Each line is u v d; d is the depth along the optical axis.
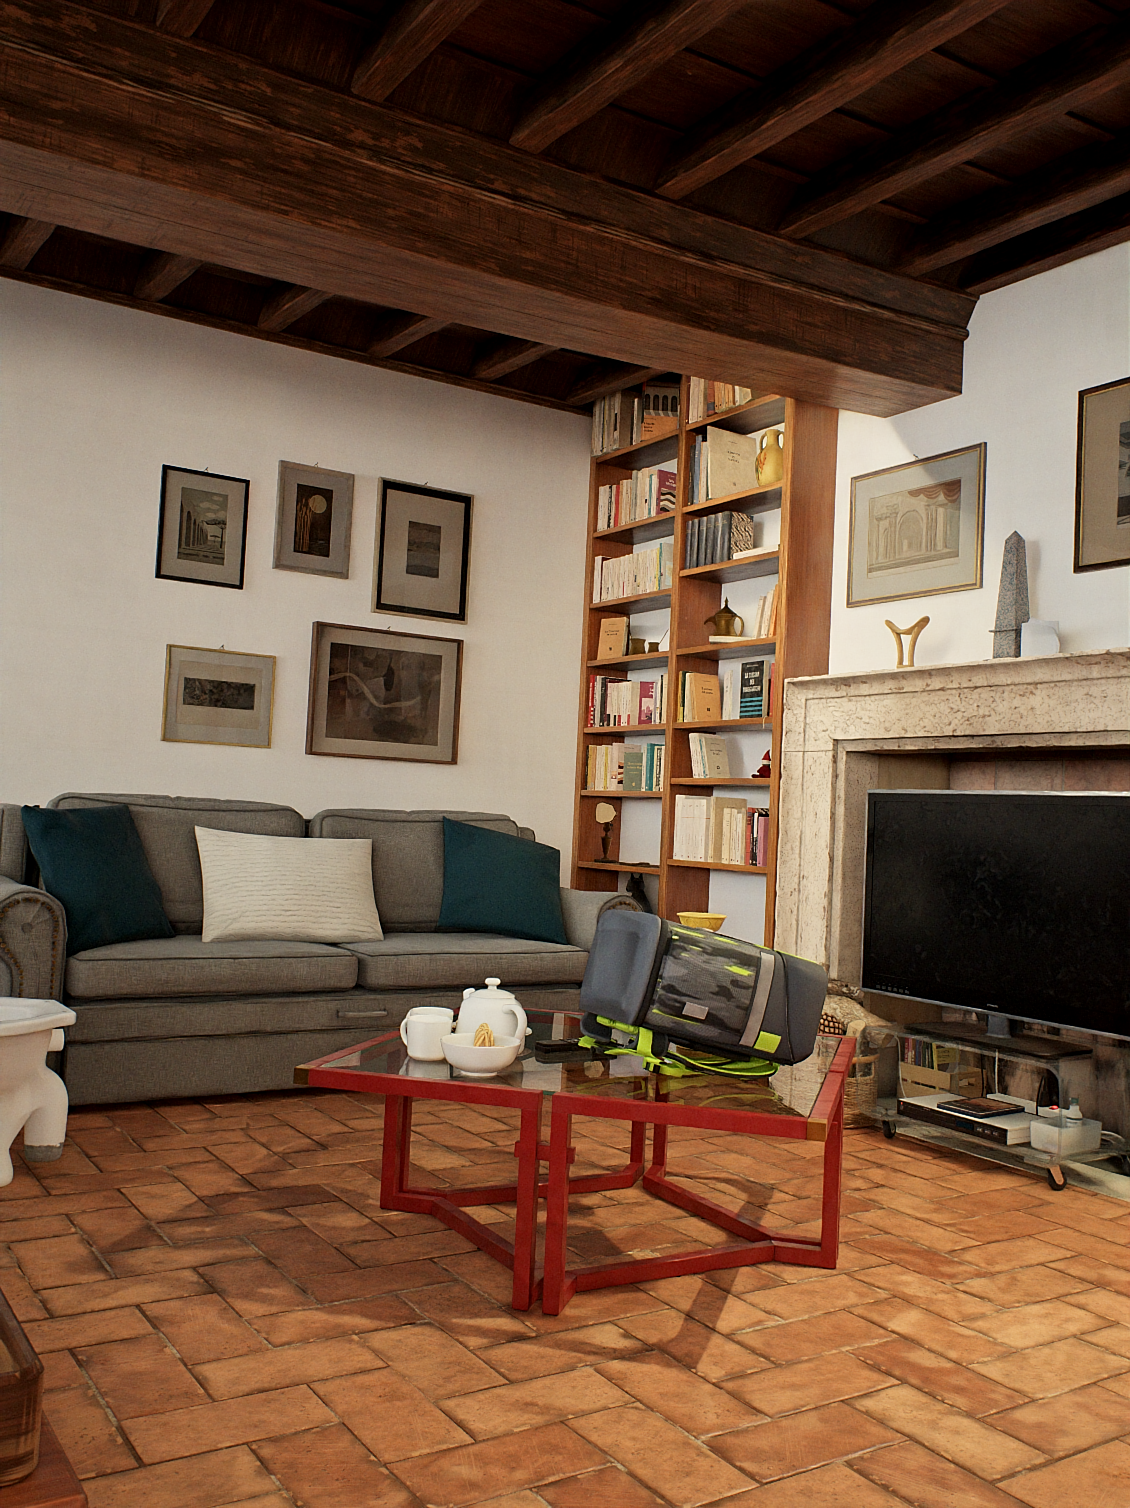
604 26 2.762
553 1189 2.238
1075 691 3.410
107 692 4.317
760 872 4.337
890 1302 2.366
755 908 4.654
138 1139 3.249
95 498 4.306
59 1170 2.949
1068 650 3.637
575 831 5.283
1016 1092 4.087
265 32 2.726
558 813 5.266
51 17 2.540
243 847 4.064
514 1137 3.448
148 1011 3.541
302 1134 3.375
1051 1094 3.983
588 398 5.213
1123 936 3.141
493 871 4.433
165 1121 3.443
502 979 4.142
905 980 3.699
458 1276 2.398
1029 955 3.361
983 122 2.978
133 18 2.603
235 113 2.751
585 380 5.171
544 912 4.424
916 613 4.114
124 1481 1.622
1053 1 2.665
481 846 4.503
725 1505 1.634
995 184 3.459
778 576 4.356
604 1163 3.232
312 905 4.049
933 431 4.105
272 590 4.631
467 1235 2.595
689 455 4.857
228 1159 3.105
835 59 2.772
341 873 4.168
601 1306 2.281
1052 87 2.826
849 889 4.128
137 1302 2.199
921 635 4.090
